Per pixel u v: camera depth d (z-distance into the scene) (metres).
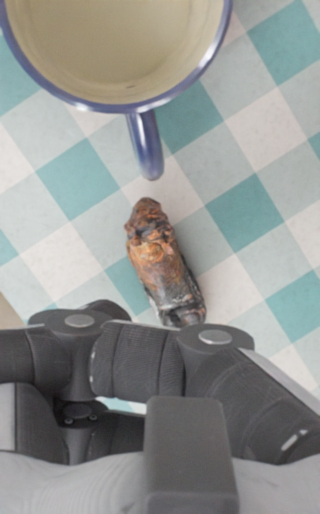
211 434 0.126
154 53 0.361
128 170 0.383
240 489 0.129
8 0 0.290
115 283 0.399
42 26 0.353
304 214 0.398
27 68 0.284
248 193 0.392
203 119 0.379
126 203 0.387
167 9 0.356
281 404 0.176
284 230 0.399
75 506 0.126
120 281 0.399
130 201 0.387
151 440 0.123
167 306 0.386
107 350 0.213
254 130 0.383
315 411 0.173
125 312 0.279
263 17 0.367
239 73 0.374
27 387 0.206
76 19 0.353
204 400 0.137
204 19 0.327
